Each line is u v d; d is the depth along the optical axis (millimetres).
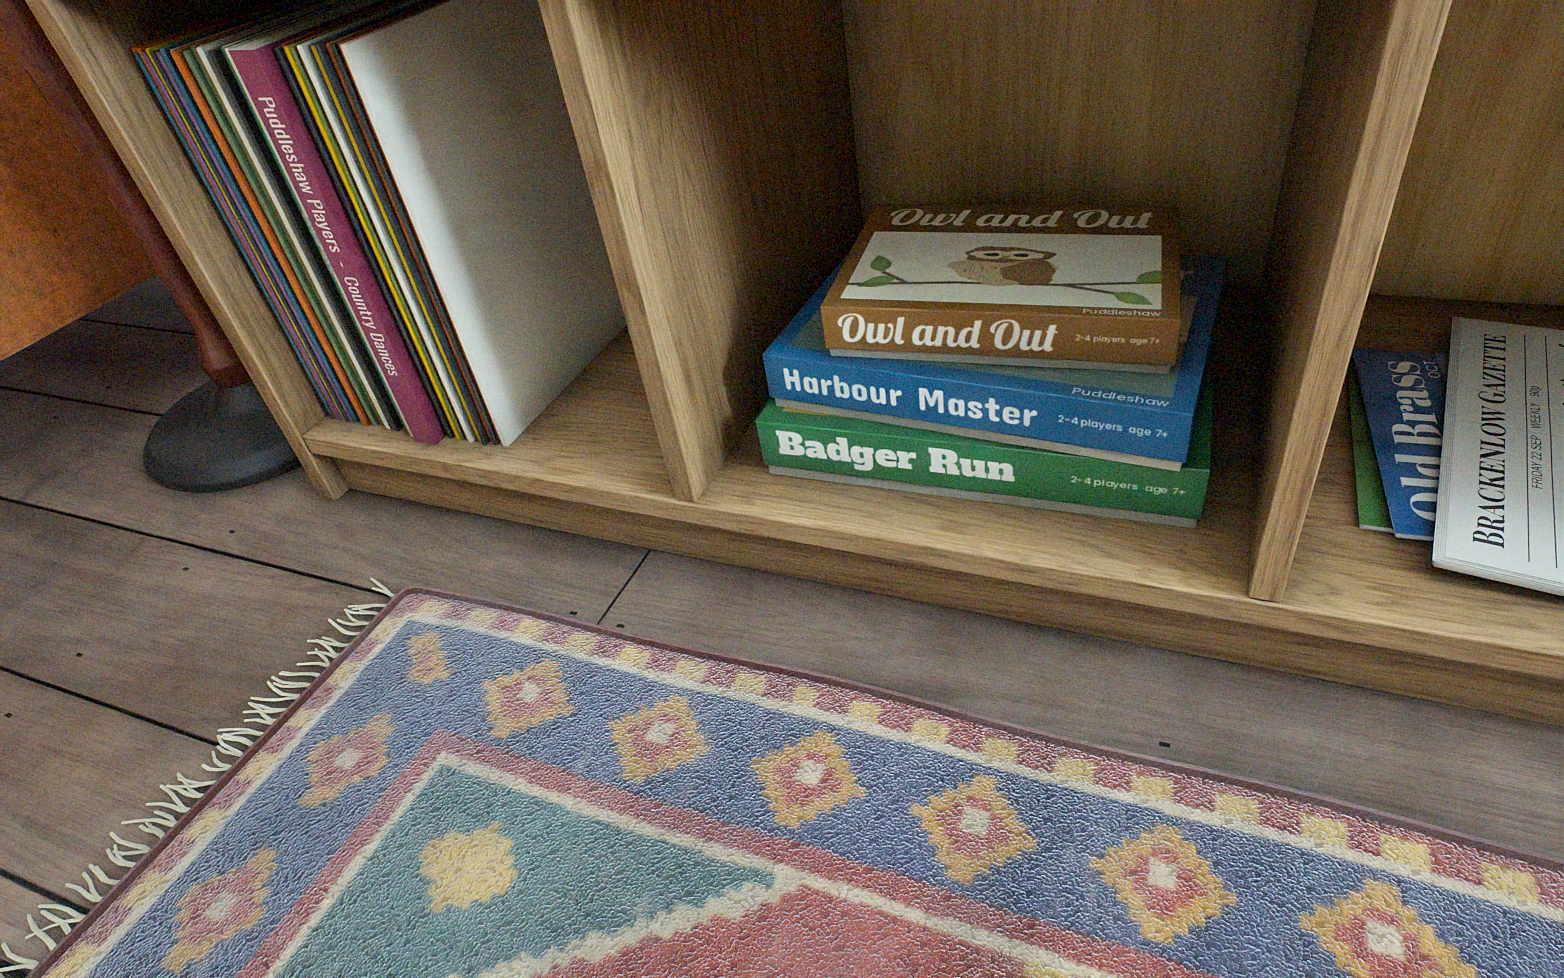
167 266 859
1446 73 665
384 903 534
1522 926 450
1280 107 718
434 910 527
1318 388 446
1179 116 749
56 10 602
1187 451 547
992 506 632
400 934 519
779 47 693
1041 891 493
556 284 789
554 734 615
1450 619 512
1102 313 552
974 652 632
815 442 652
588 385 820
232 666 711
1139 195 800
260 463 895
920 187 871
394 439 792
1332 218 423
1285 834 500
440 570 768
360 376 773
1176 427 539
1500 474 570
